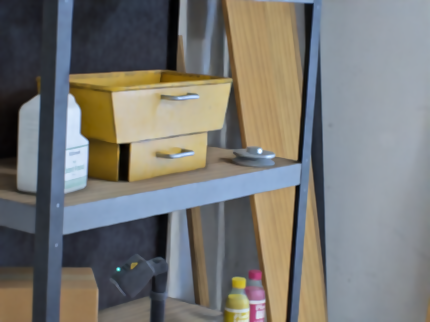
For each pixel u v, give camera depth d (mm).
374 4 3532
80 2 2797
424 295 3521
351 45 3592
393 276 3578
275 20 3360
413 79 3478
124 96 2393
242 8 3194
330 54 3638
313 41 2819
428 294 3513
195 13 3287
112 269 3043
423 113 3469
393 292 3583
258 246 3146
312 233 3434
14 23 2625
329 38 3635
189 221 3211
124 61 2965
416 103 3479
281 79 3361
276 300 3168
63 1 2076
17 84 2661
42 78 2106
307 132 2856
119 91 2376
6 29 2607
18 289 2416
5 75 2625
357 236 3640
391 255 3576
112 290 3056
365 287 3640
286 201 3265
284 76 3376
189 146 2641
